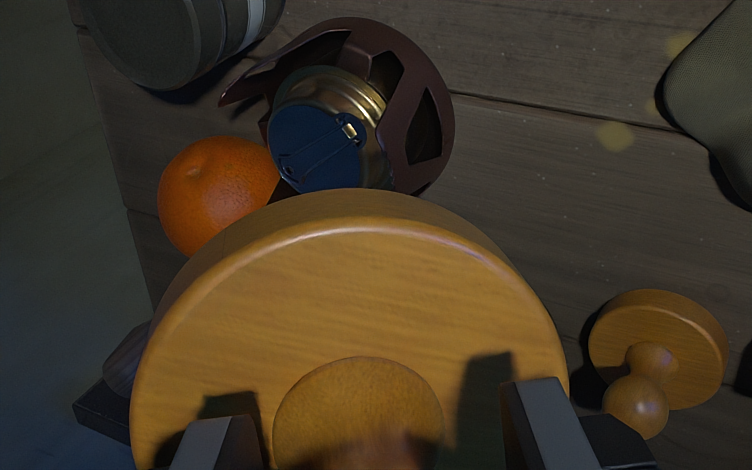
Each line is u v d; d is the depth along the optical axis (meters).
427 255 0.110
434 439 0.113
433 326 0.114
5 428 0.585
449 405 0.118
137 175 0.542
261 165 0.434
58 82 0.927
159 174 0.530
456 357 0.116
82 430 0.580
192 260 0.118
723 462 0.431
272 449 0.114
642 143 0.356
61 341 0.661
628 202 0.375
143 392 0.111
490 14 0.358
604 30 0.337
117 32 0.376
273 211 0.116
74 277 0.733
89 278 0.731
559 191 0.390
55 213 0.826
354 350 0.113
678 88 0.320
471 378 0.117
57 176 0.889
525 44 0.357
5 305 0.704
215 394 0.113
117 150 0.538
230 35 0.375
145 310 0.689
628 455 0.084
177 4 0.348
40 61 0.898
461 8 0.363
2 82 0.862
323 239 0.107
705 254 0.370
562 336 0.437
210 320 0.109
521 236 0.415
